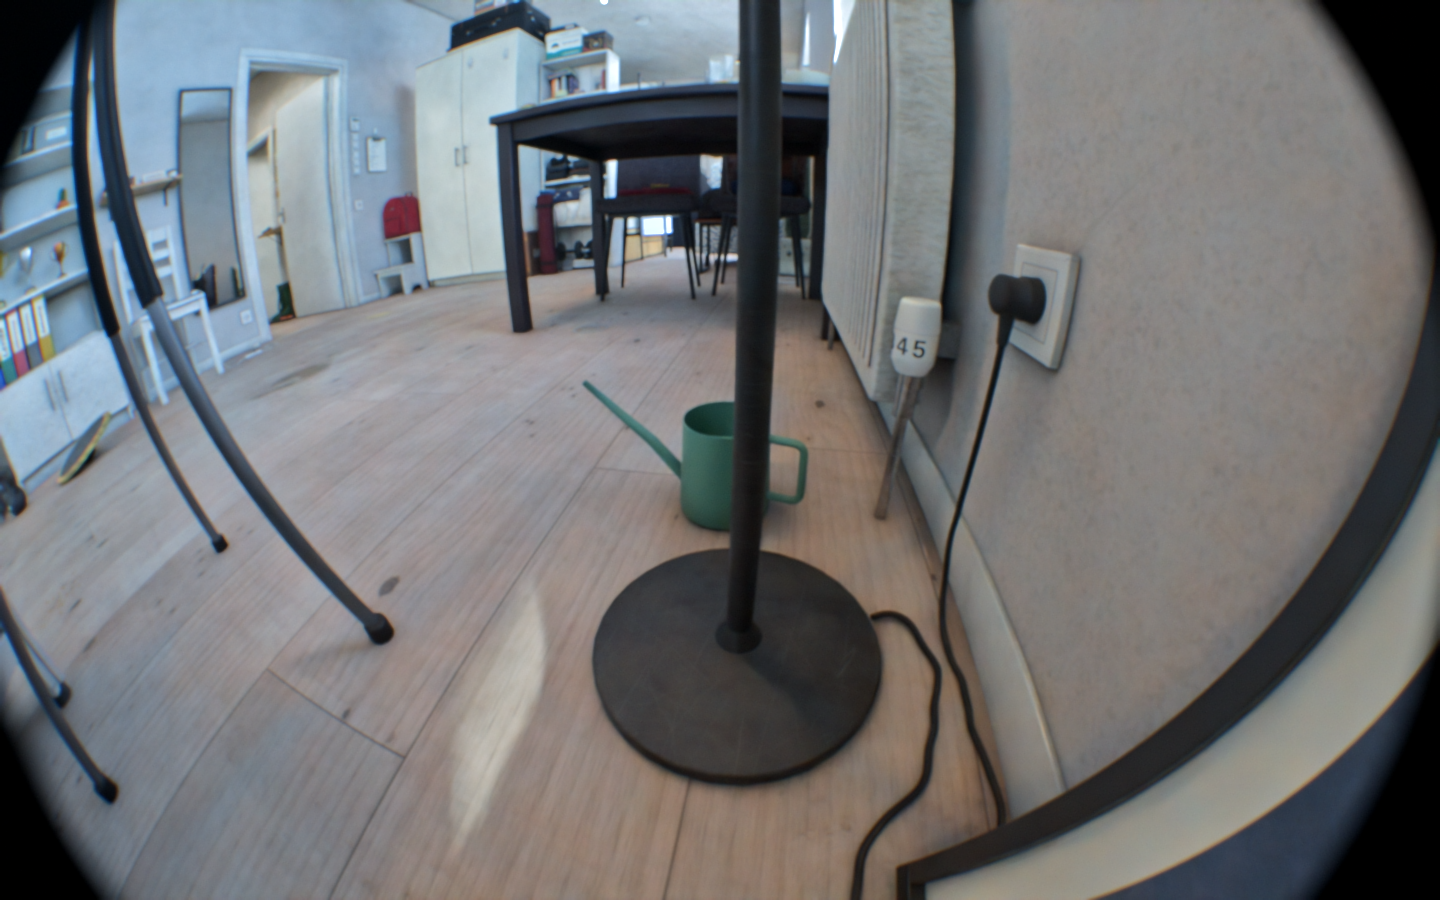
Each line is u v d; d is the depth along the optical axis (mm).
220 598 331
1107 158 170
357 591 393
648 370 1025
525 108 1035
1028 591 279
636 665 332
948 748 265
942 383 514
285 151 2185
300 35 1363
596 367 1053
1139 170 145
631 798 246
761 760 261
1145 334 167
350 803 196
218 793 144
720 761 261
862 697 301
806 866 200
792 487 596
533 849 204
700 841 220
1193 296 126
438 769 243
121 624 222
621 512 547
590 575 448
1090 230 206
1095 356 217
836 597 398
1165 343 151
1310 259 50
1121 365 191
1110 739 147
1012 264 324
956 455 459
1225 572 103
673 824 230
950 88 317
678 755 265
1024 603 281
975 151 365
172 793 112
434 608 389
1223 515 109
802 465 486
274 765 195
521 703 309
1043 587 259
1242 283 92
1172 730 75
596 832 221
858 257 563
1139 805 76
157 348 1201
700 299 1883
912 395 444
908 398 446
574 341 1281
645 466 645
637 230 3770
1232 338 103
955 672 323
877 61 363
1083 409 232
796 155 1652
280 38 1224
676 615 378
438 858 181
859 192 546
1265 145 54
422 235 3197
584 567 459
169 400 1136
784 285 2331
